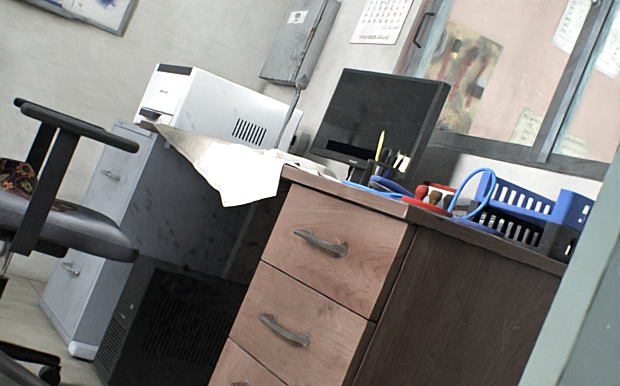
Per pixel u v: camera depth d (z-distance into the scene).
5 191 1.921
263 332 1.629
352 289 1.442
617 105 2.167
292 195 1.717
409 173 2.347
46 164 1.722
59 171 1.731
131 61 3.451
